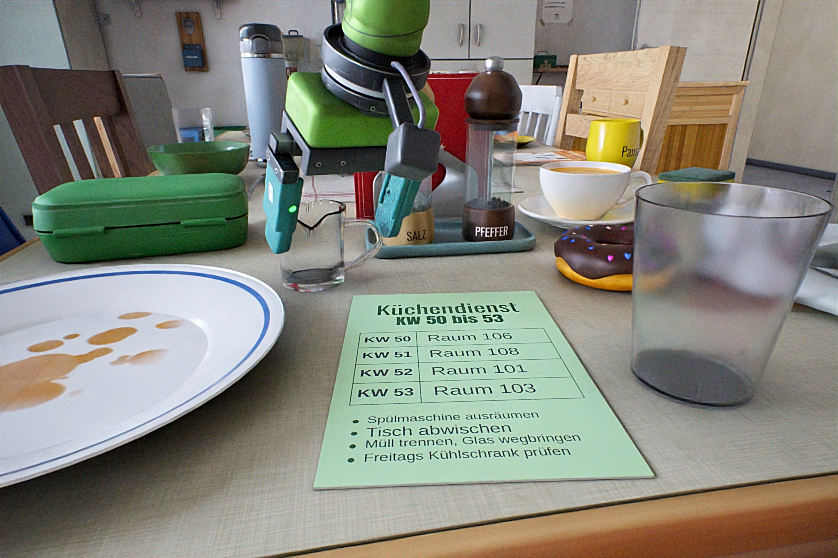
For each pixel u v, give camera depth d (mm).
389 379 300
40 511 215
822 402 280
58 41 2579
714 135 2077
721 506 214
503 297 411
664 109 960
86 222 487
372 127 339
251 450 247
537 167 1009
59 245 489
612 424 260
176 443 253
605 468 231
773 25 3478
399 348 335
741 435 254
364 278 458
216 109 3301
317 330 364
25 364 315
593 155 877
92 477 233
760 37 3491
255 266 491
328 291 431
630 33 3598
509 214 526
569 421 262
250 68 959
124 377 301
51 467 204
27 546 200
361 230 604
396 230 445
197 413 275
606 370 310
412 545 196
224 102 3295
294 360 325
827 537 228
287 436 256
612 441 248
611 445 245
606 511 211
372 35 300
